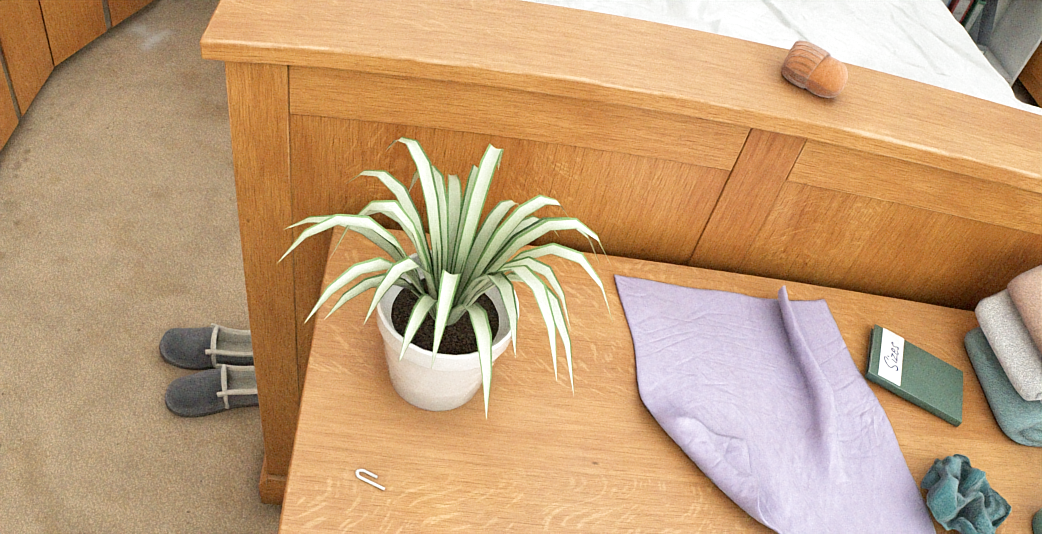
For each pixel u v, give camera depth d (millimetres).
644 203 937
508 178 926
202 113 2362
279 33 787
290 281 1097
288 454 1480
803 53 791
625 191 925
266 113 872
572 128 857
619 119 840
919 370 889
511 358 867
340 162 927
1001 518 762
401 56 776
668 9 1790
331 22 806
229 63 821
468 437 804
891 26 1926
